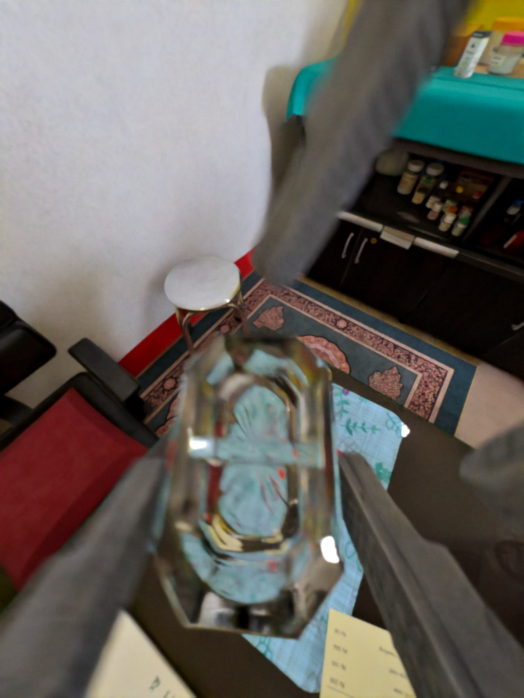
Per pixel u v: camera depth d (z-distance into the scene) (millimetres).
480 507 356
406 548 54
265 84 1020
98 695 264
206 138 933
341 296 1573
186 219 1051
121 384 575
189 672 281
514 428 50
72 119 616
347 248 1309
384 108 53
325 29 1127
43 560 528
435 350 1354
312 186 59
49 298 783
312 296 1581
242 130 1046
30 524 529
